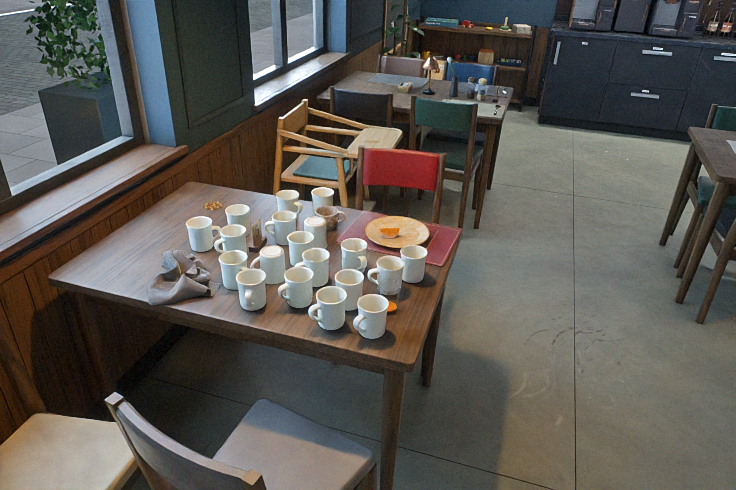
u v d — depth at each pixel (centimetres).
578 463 206.9
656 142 523.2
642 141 524.4
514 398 234.3
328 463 149.0
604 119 534.6
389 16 491.3
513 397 234.7
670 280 317.4
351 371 245.0
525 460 207.3
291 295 157.6
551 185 428.3
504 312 286.0
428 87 362.7
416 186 247.5
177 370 242.0
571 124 552.8
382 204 390.0
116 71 215.2
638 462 208.2
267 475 145.2
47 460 146.9
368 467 150.1
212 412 222.3
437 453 208.7
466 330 272.3
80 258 178.9
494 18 583.9
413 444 211.9
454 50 611.2
